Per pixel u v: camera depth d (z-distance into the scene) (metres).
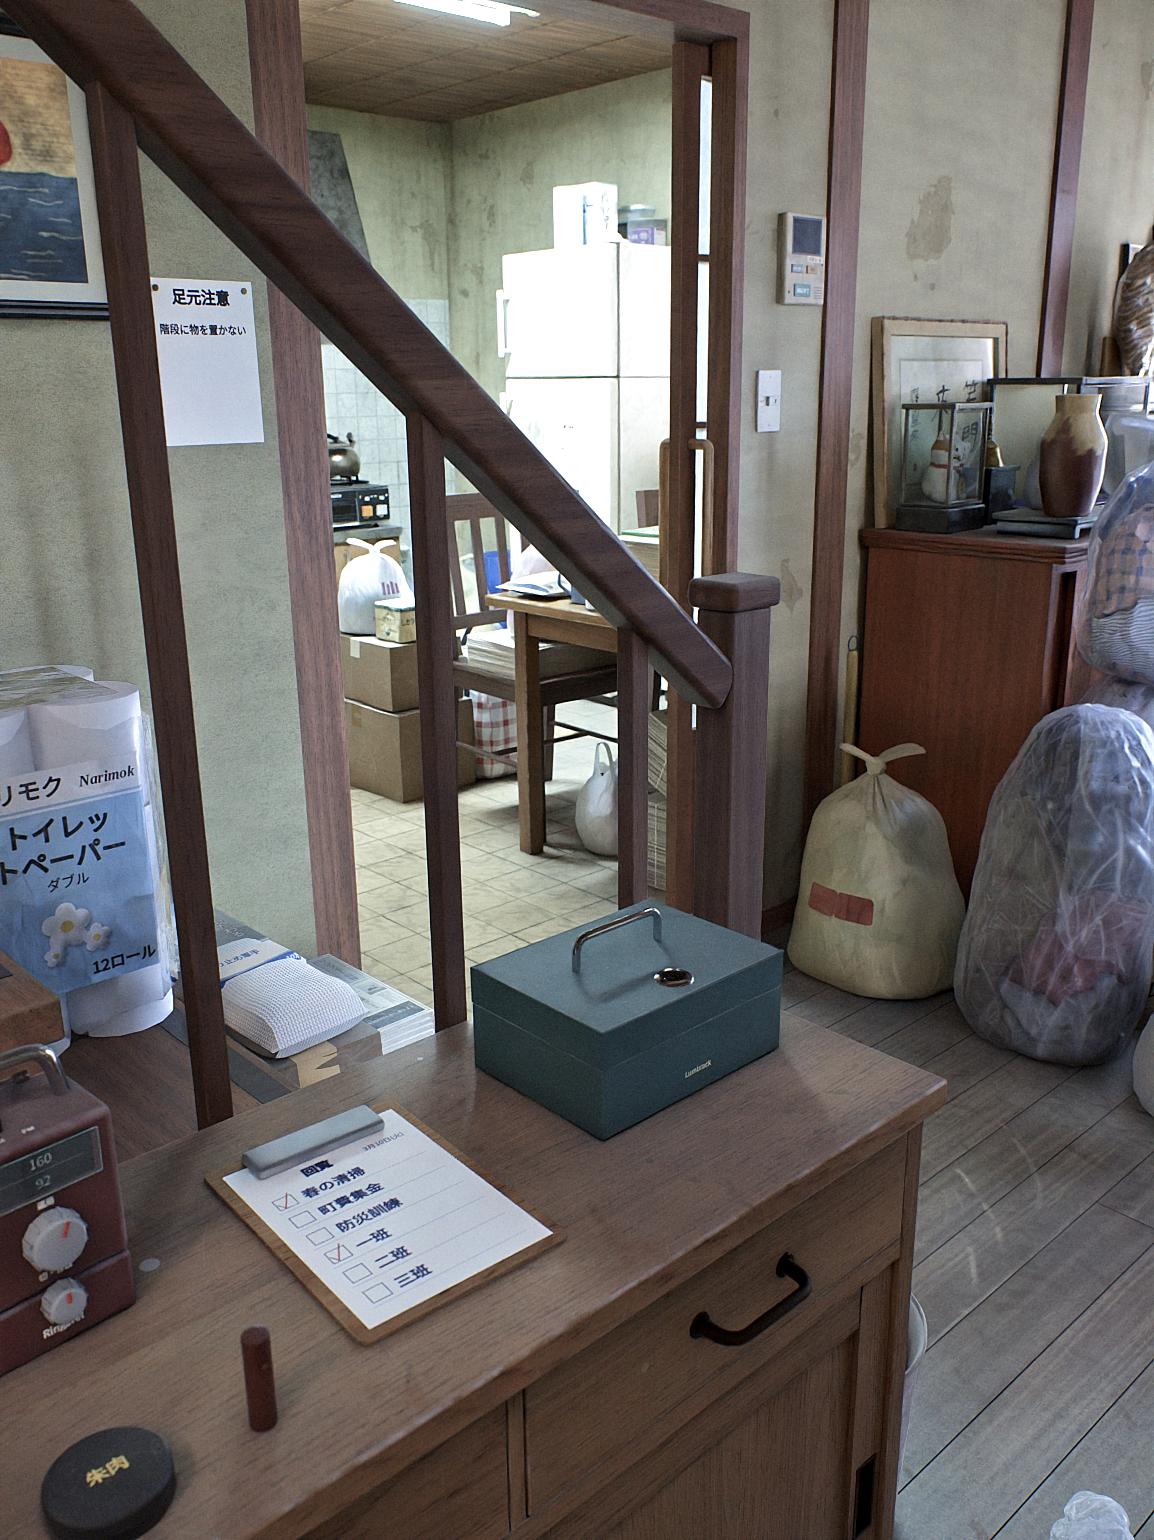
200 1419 0.686
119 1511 0.609
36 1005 0.920
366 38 4.587
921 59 2.736
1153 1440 1.547
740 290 2.497
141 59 0.791
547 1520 0.796
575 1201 0.865
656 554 2.944
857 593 2.968
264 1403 0.672
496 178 5.905
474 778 4.127
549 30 4.511
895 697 2.944
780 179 2.518
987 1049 2.453
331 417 6.027
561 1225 0.841
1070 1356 1.681
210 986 0.971
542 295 4.867
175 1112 1.153
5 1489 0.644
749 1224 0.859
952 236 2.938
